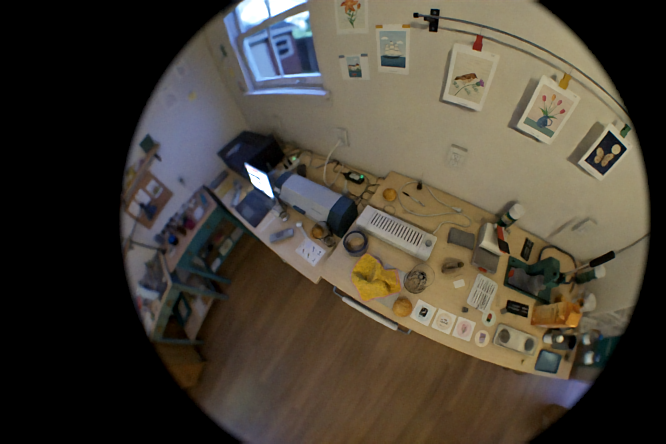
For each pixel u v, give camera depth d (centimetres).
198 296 112.3
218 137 114.4
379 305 62.2
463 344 53.4
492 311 58.9
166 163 74.8
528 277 62.4
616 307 31.4
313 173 111.1
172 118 64.1
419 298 63.3
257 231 89.0
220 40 51.5
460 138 61.1
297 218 93.3
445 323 58.0
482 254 68.2
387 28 37.6
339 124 86.6
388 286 65.3
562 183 47.8
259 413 77.7
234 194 101.4
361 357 117.0
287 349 116.4
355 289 65.2
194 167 103.2
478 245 70.0
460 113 52.9
